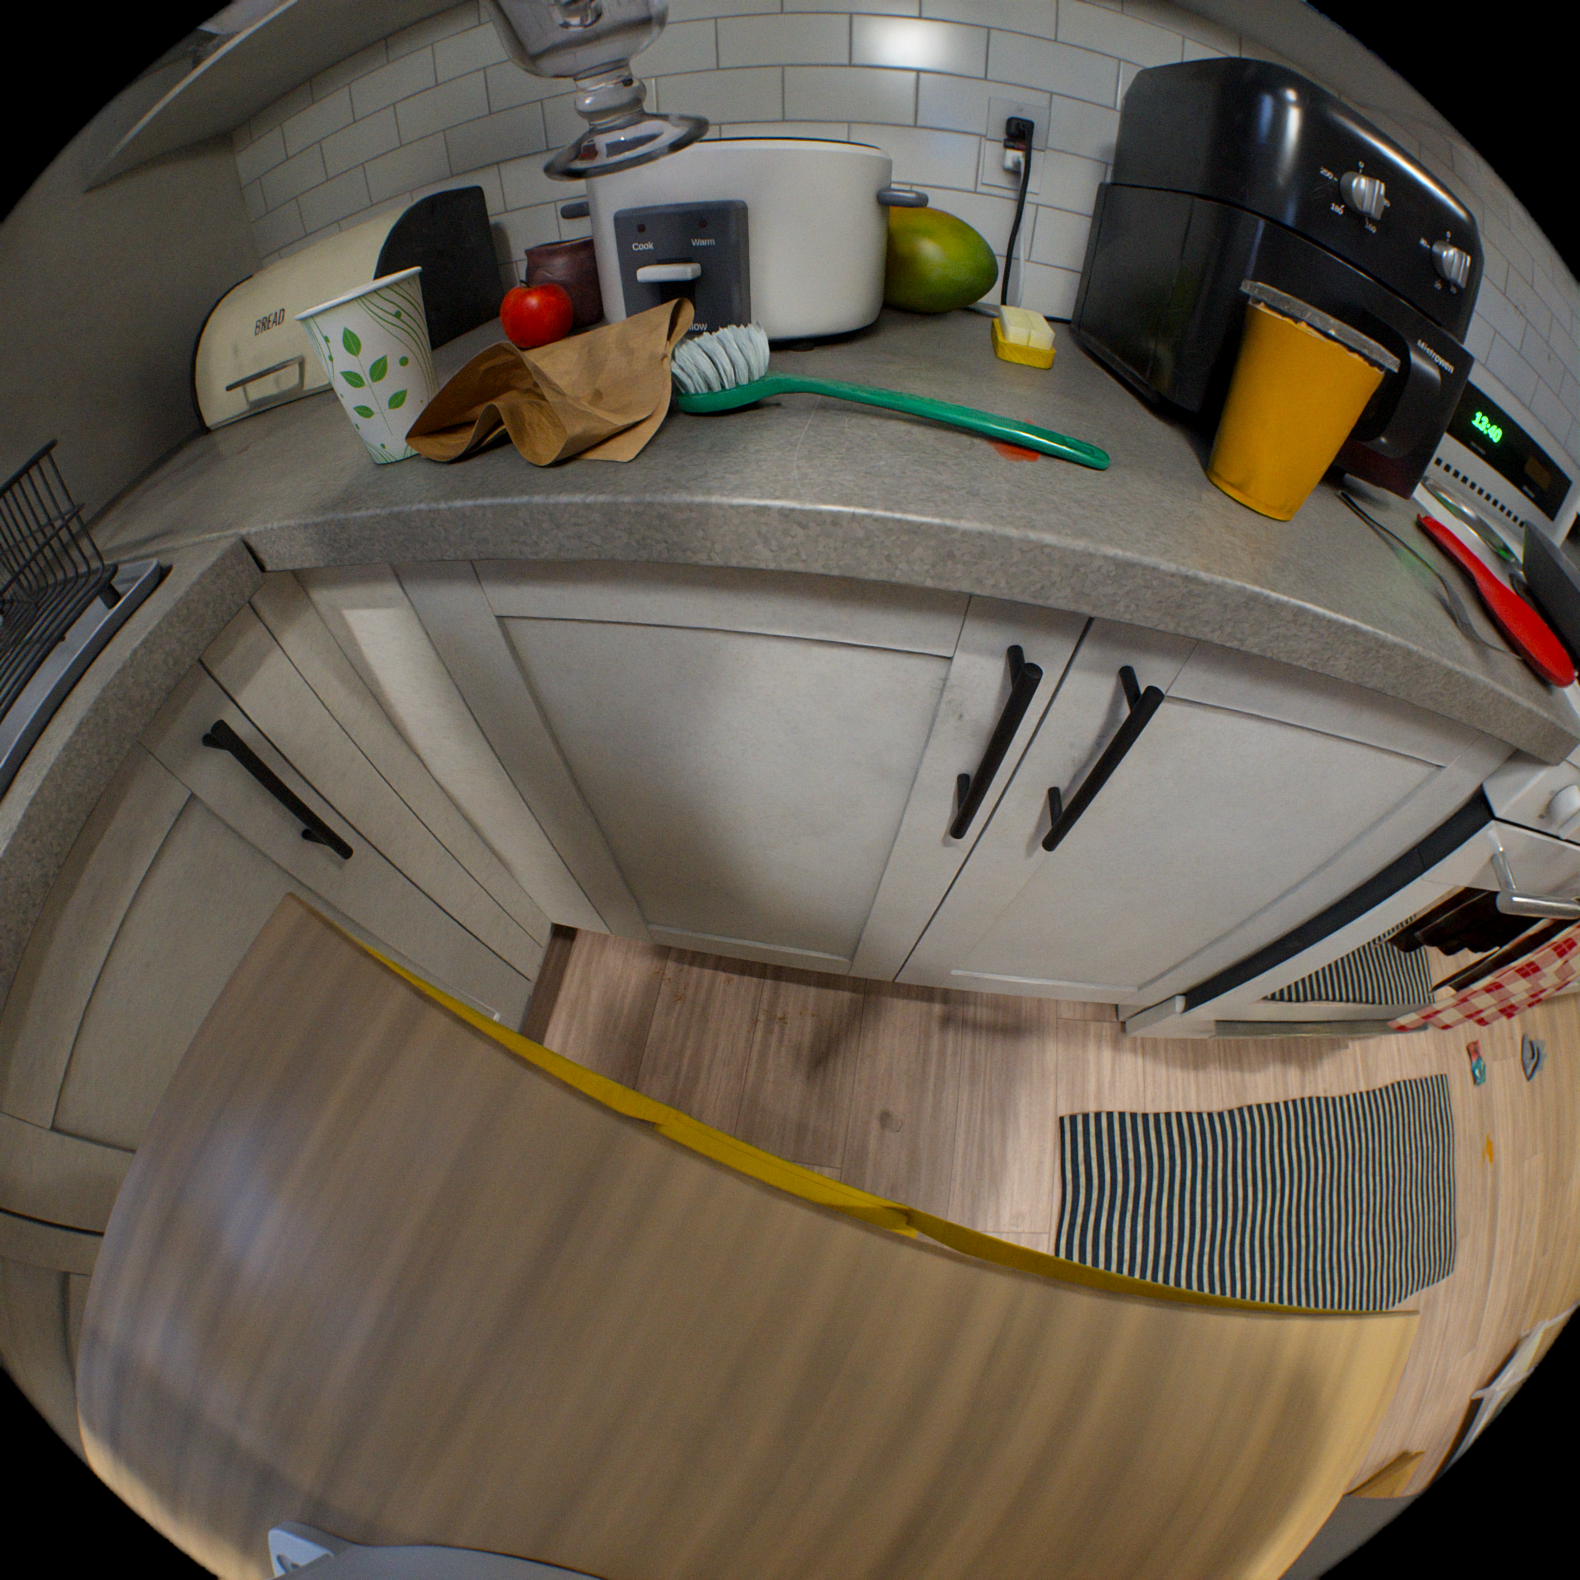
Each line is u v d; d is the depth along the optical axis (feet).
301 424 1.309
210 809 1.030
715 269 0.975
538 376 0.789
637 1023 3.207
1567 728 0.563
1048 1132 2.778
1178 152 0.640
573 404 0.805
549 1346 0.309
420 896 1.891
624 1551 0.204
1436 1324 1.315
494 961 2.448
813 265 1.031
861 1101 2.944
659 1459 0.260
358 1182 0.368
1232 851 1.484
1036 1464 0.240
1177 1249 2.280
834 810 1.682
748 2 0.897
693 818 1.863
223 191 1.159
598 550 0.880
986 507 0.764
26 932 0.492
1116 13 0.609
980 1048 3.079
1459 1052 2.534
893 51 1.032
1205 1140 2.606
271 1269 0.308
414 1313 0.311
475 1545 0.185
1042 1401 0.273
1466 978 1.445
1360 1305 1.712
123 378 1.258
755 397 0.931
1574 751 0.591
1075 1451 0.241
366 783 1.575
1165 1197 2.466
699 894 2.373
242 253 1.526
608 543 0.866
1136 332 1.068
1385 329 0.560
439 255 1.441
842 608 1.063
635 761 1.652
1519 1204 1.518
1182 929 1.950
